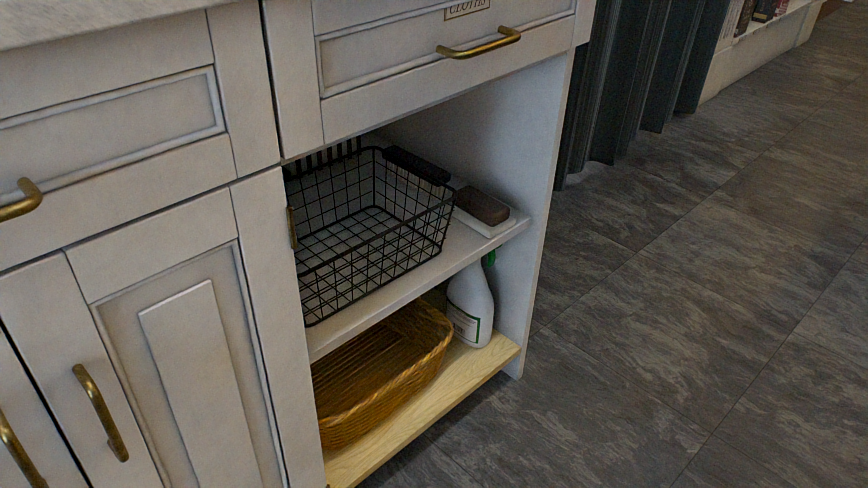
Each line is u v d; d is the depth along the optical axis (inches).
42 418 20.48
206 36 18.64
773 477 44.63
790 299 60.18
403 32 24.51
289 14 20.28
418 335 47.90
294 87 21.69
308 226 40.55
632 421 48.25
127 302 21.12
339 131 24.08
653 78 82.10
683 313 58.22
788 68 109.51
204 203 21.20
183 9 16.71
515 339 48.98
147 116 18.73
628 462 45.33
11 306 18.11
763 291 61.03
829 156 83.72
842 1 144.21
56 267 18.54
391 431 42.30
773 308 59.08
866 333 56.67
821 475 44.86
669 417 48.64
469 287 45.89
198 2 16.91
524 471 44.54
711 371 52.55
